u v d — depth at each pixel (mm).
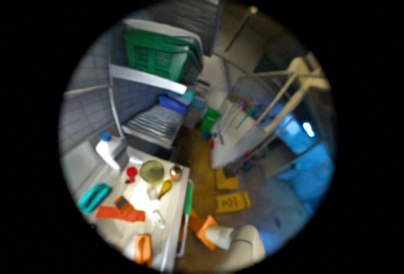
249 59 1521
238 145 1156
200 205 1016
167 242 213
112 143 262
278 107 2192
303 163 2272
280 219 1103
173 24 300
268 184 1956
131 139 615
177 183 461
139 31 153
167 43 186
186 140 2032
